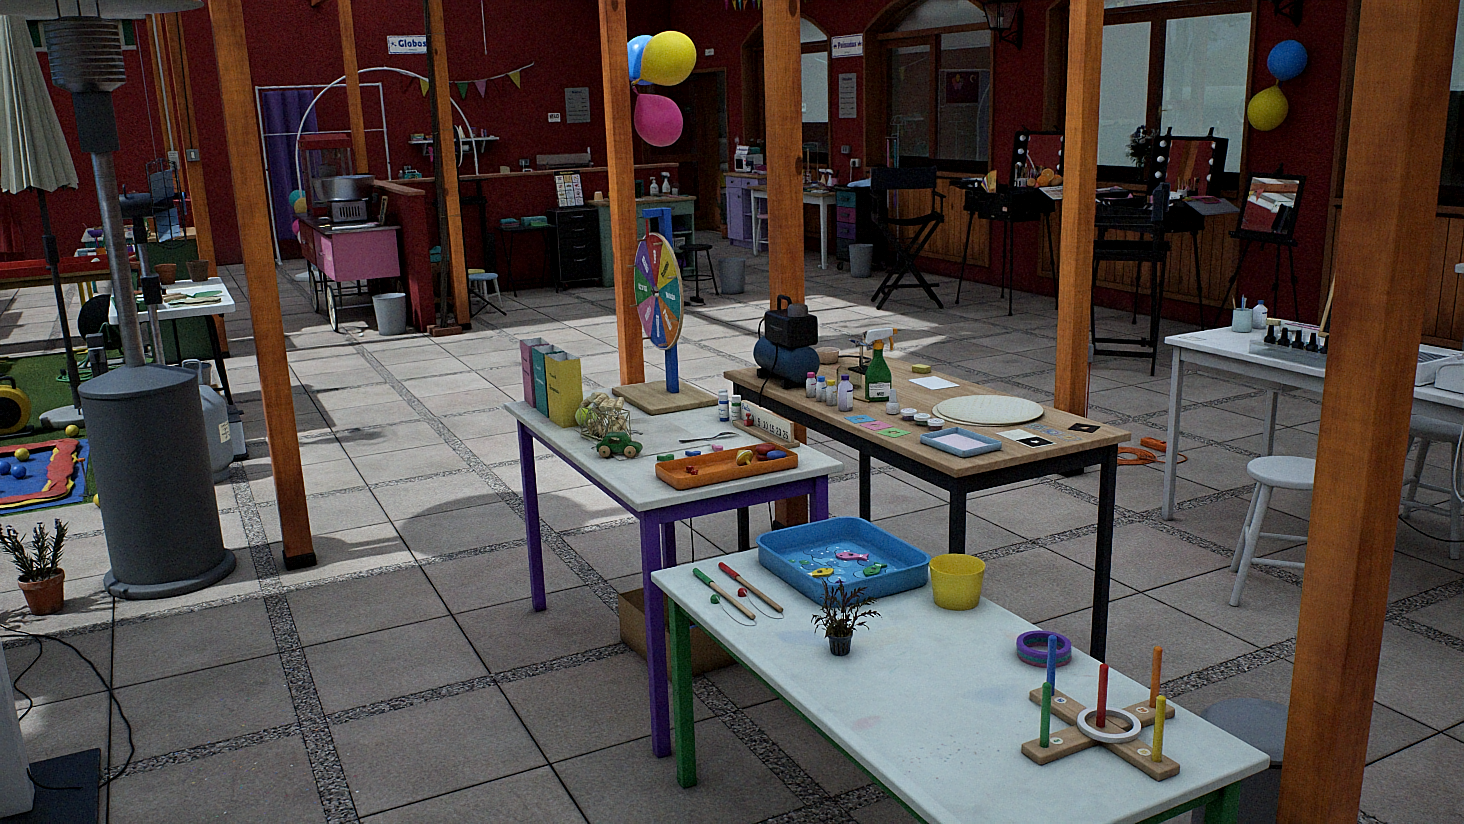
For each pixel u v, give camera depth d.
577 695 3.409
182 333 8.320
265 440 6.201
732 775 2.976
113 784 3.014
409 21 14.044
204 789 2.982
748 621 2.531
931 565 2.594
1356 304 1.841
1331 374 1.900
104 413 4.033
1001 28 9.397
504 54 14.650
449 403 6.853
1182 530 4.510
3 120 6.217
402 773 3.031
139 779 3.035
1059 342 5.092
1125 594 3.958
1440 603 3.794
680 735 2.884
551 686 3.467
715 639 2.622
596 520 4.840
